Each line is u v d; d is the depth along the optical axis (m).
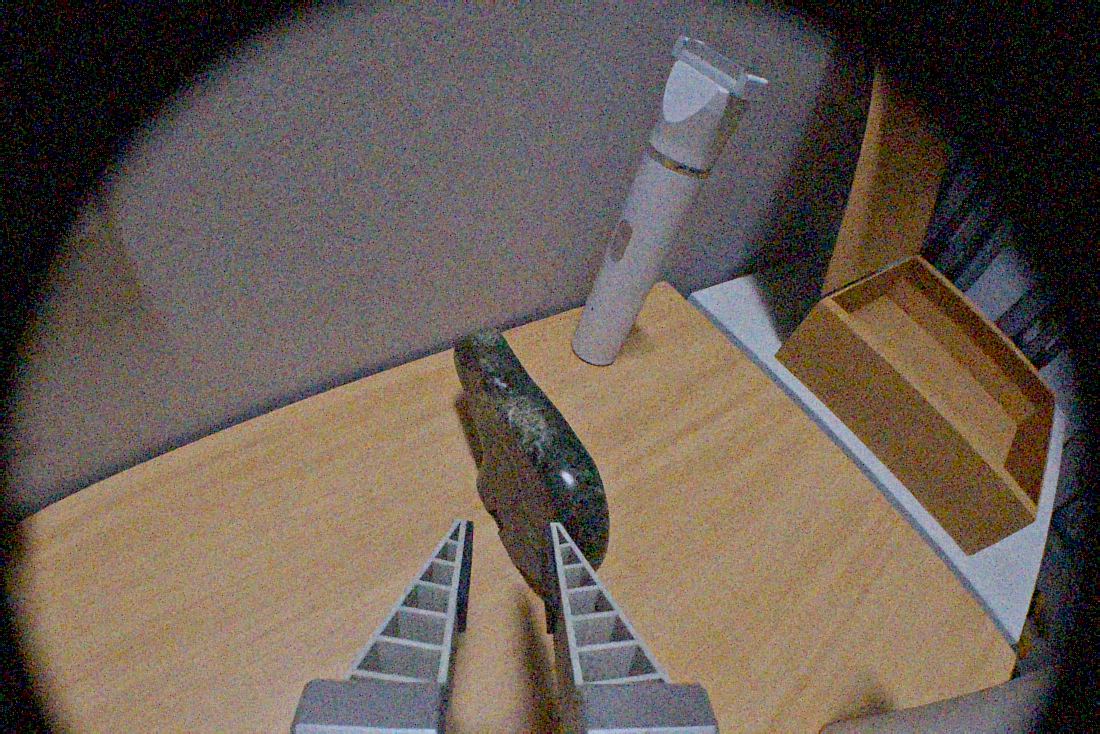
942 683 0.246
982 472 0.305
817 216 0.476
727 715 0.208
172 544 0.186
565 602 0.113
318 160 0.156
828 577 0.263
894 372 0.326
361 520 0.213
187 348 0.180
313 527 0.206
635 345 0.324
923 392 0.319
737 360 0.346
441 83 0.159
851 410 0.365
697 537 0.254
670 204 0.213
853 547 0.280
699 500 0.268
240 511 0.201
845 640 0.245
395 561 0.207
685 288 0.424
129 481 0.193
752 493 0.281
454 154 0.188
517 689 0.193
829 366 0.363
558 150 0.218
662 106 0.188
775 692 0.220
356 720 0.078
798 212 0.439
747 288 0.446
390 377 0.258
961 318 0.478
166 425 0.200
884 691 0.234
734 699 0.213
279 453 0.219
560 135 0.211
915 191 0.383
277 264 0.178
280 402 0.236
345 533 0.208
